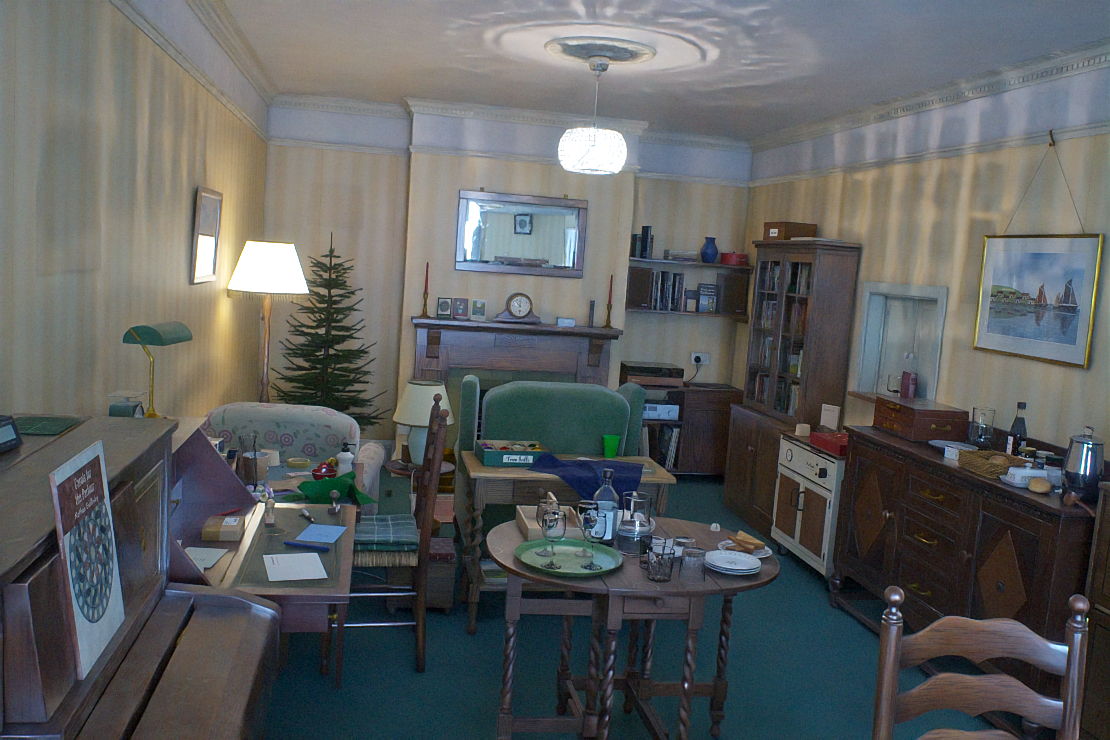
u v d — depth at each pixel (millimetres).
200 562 2494
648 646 3220
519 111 6511
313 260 6788
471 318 6602
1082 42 3694
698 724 3389
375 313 6917
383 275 6893
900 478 4158
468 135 6528
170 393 3872
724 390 7060
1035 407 4037
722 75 4880
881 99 5194
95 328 2777
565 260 6752
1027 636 1880
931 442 4174
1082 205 3818
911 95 4975
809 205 6282
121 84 2912
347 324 6890
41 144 2253
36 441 1833
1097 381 3693
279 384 6853
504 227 6641
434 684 3554
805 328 5605
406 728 3211
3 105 2012
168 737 1594
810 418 5633
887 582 4220
